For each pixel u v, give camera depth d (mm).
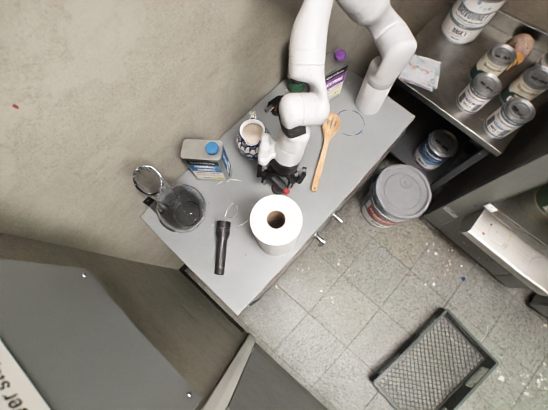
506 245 1244
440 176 1618
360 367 1609
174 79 663
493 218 1279
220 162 832
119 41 492
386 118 1008
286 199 710
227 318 1624
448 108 1142
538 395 1522
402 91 1772
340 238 1808
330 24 1042
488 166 1317
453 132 1685
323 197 946
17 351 271
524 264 1218
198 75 716
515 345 1589
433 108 1169
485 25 1148
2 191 510
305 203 944
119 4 448
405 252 1764
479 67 1113
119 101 585
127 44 508
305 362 1634
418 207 1474
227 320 1589
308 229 922
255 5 685
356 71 1695
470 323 1634
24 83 421
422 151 1543
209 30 635
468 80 1172
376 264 1756
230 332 1414
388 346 1630
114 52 500
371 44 1557
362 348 1636
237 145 930
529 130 1189
